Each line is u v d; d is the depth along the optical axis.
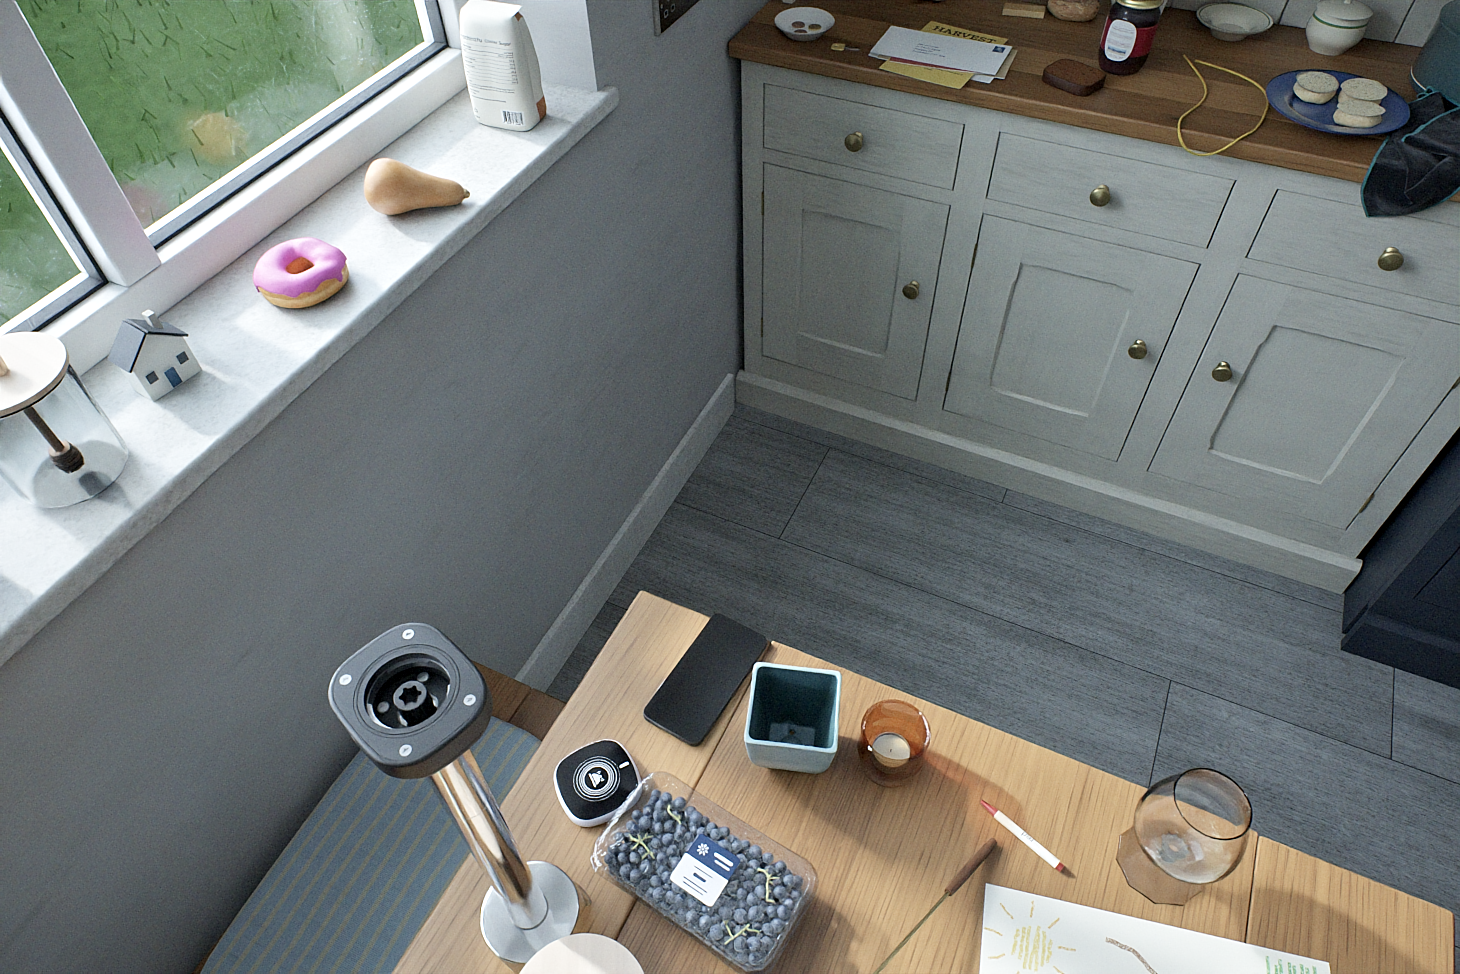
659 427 2.017
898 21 1.756
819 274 2.041
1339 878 0.892
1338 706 1.822
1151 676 1.872
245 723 1.144
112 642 0.934
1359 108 1.455
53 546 0.865
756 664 0.953
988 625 1.957
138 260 1.031
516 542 1.610
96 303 1.016
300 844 1.214
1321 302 1.602
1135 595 1.997
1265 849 0.911
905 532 2.119
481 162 1.279
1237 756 1.761
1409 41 1.645
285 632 1.157
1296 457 1.840
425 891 1.166
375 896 1.164
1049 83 1.583
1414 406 1.657
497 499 1.509
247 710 1.140
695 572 2.061
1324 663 1.882
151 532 0.934
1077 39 1.693
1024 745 0.985
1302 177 1.480
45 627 0.863
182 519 0.963
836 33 1.730
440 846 1.206
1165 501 2.043
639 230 1.655
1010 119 1.618
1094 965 0.848
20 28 0.858
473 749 1.292
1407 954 0.848
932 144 1.711
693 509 2.176
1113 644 1.921
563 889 0.845
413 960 0.863
